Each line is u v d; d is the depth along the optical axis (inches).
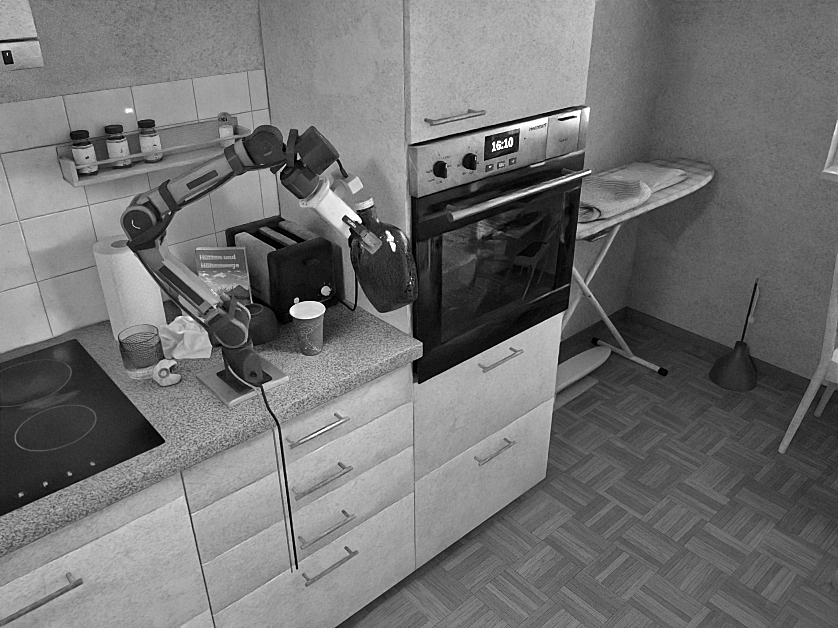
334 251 71.04
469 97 59.20
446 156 58.84
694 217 123.43
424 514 77.07
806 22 100.36
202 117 67.61
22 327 63.22
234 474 56.45
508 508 94.01
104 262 60.62
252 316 63.65
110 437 51.84
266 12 66.57
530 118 65.50
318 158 49.79
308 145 49.52
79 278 65.13
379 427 66.60
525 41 61.36
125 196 65.31
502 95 61.82
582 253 122.87
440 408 72.10
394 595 81.61
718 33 110.23
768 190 112.11
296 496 60.40
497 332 72.90
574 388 118.29
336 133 64.12
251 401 56.09
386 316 67.52
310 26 61.91
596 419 111.34
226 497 56.76
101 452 50.31
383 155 59.82
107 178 60.60
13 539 44.00
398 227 61.47
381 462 68.71
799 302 114.04
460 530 83.49
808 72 102.25
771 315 118.37
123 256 60.42
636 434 107.86
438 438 73.74
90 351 63.20
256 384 56.25
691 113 117.78
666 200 101.15
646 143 124.27
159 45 62.79
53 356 62.14
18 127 57.38
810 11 99.53
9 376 59.30
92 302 66.77
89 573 50.47
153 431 52.44
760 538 88.85
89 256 65.03
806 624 77.57
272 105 71.19
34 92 57.47
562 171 70.34
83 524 48.72
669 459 102.59
